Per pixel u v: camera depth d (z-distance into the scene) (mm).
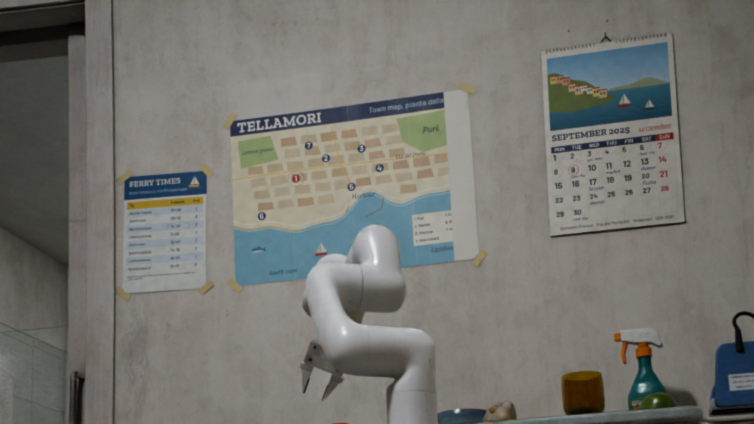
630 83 2310
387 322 2308
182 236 2431
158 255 2431
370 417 2273
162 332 2395
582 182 2287
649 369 2054
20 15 2631
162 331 2395
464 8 2419
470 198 2329
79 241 2565
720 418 1797
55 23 2666
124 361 2397
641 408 1968
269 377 2331
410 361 1533
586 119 2312
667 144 2270
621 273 2239
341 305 1572
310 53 2465
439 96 2388
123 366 2395
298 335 2338
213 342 2369
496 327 2264
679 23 2323
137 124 2506
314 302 1605
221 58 2501
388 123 2397
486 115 2361
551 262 2270
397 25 2440
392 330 1539
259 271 2383
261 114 2457
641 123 2289
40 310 5462
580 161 2297
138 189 2472
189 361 2370
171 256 2425
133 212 2463
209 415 2337
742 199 2225
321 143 2416
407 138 2382
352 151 2399
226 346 2362
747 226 2212
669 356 2188
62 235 5318
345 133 2411
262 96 2465
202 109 2485
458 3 2424
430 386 1539
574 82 2334
